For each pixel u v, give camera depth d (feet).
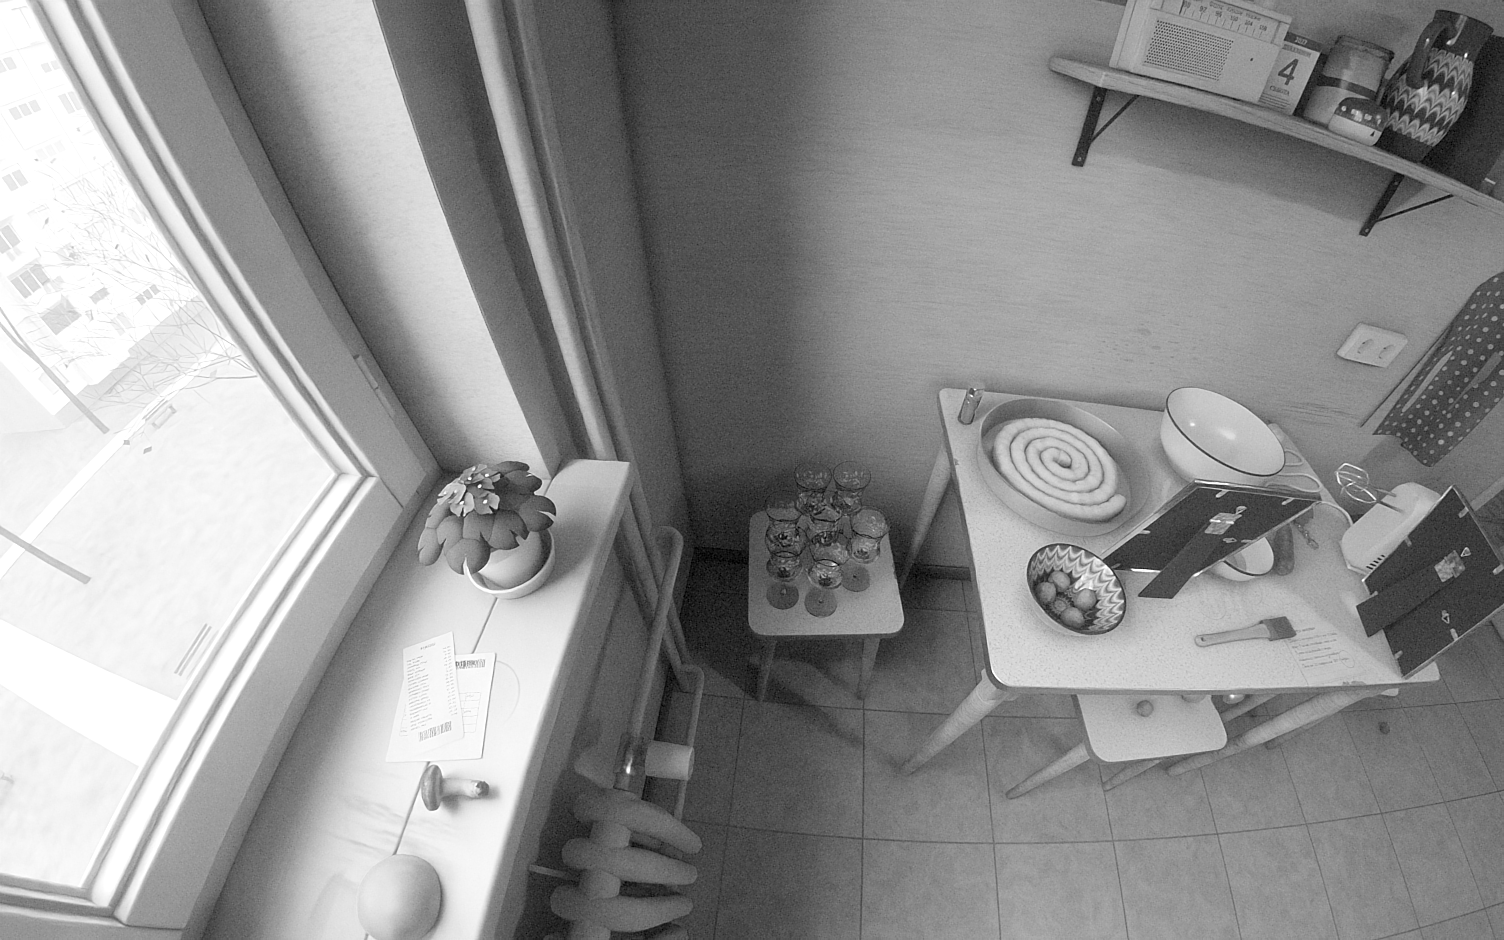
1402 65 1.320
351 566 1.531
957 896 3.378
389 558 1.810
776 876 3.537
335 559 1.461
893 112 2.228
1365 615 2.092
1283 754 3.779
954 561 5.066
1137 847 3.463
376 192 1.180
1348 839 3.182
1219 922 2.992
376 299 1.454
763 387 3.679
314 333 1.298
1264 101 1.680
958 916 3.284
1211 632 2.153
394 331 1.550
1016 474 2.698
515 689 1.488
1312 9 1.429
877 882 3.482
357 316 1.509
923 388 3.515
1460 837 2.924
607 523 1.916
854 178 2.509
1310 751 3.752
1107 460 2.769
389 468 1.687
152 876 0.800
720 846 3.686
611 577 2.881
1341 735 3.797
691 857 3.631
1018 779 3.922
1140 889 3.253
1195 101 1.496
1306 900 2.952
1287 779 3.624
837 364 3.453
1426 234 1.957
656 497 3.724
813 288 3.042
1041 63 1.938
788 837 3.723
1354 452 3.261
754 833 3.748
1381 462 3.274
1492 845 2.784
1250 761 3.784
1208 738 2.688
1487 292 2.032
